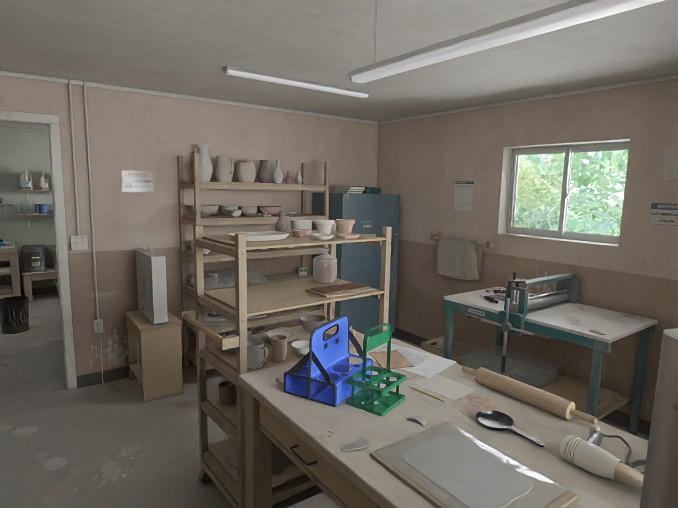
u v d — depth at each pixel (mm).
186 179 3996
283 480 2269
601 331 2727
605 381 3349
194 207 3643
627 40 2266
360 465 1318
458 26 2139
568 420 1603
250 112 4266
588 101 3310
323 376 1804
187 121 3936
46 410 3307
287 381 1789
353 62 2790
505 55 2573
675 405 175
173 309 4078
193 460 2748
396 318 5169
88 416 3238
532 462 1348
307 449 1573
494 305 3307
